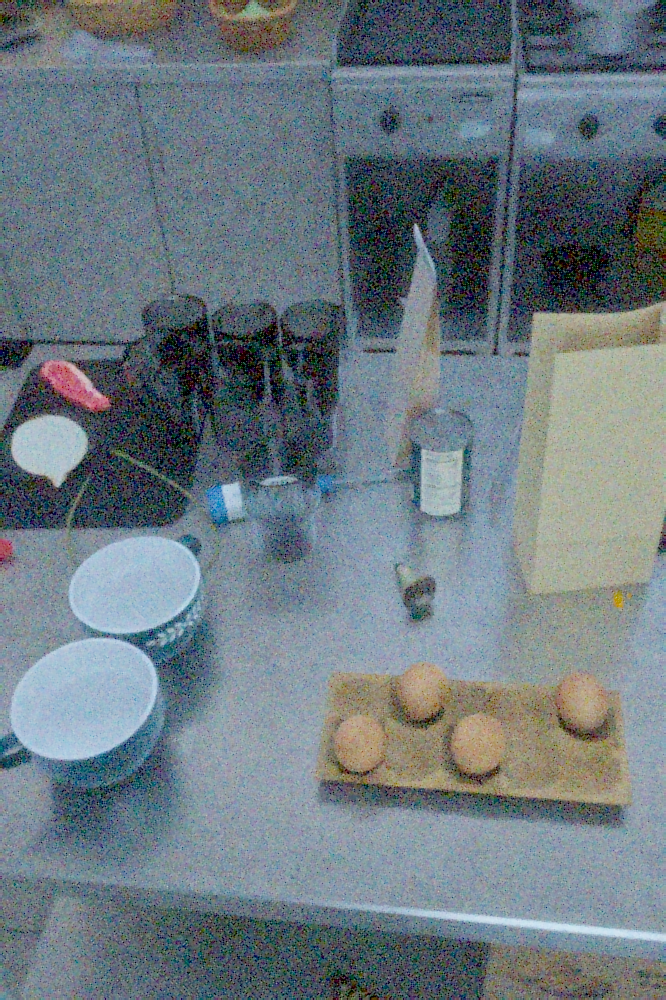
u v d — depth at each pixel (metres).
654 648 0.876
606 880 0.717
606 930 0.691
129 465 1.110
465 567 0.965
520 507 0.942
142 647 0.835
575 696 0.777
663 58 2.157
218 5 2.308
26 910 1.648
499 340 2.512
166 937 1.361
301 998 1.290
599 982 1.185
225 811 0.778
